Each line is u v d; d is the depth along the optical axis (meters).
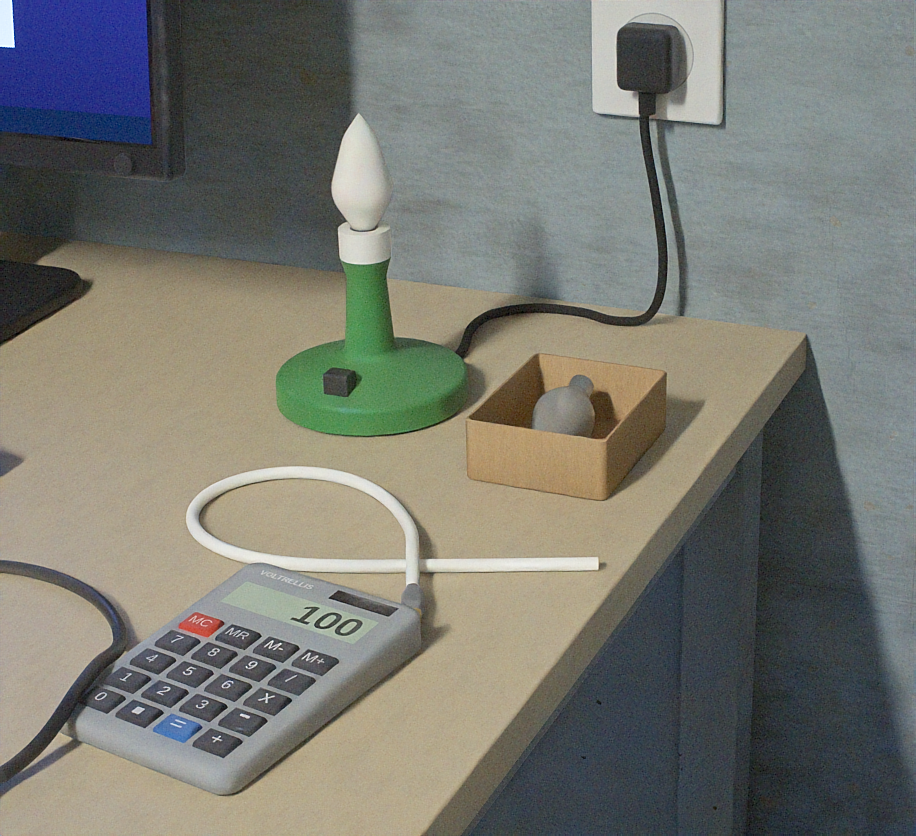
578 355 1.227
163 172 1.159
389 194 1.116
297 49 1.325
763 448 1.299
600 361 1.125
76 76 1.161
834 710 1.353
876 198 1.201
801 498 1.301
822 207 1.217
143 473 1.091
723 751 1.304
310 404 1.127
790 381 1.229
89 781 0.820
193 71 1.365
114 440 1.132
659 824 1.361
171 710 0.844
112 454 1.114
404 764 0.827
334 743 0.842
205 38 1.351
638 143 1.251
